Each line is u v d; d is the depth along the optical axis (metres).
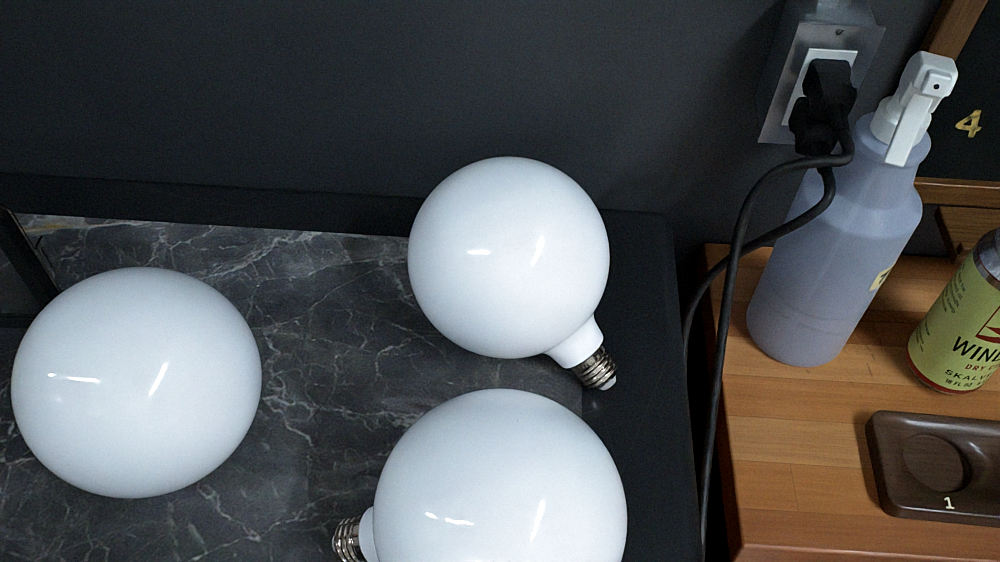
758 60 0.645
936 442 0.664
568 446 0.380
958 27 0.595
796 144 0.601
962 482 0.643
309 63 0.671
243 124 0.725
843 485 0.649
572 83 0.671
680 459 0.510
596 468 0.384
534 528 0.356
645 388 0.540
